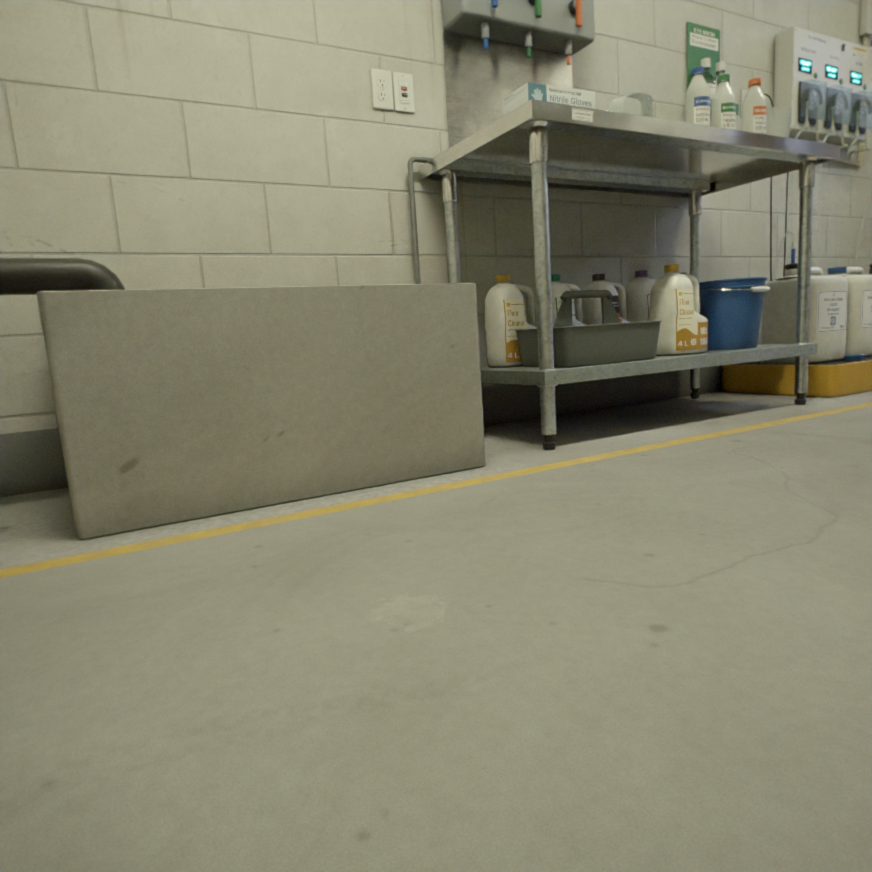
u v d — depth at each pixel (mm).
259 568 943
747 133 1886
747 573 805
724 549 894
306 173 1864
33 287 1298
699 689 558
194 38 1682
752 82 2046
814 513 1029
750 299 2131
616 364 1780
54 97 1548
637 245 2530
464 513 1165
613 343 1806
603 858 387
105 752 525
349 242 1950
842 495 1119
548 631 685
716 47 2609
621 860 385
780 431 1780
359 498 1330
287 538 1083
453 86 2056
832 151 2096
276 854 407
